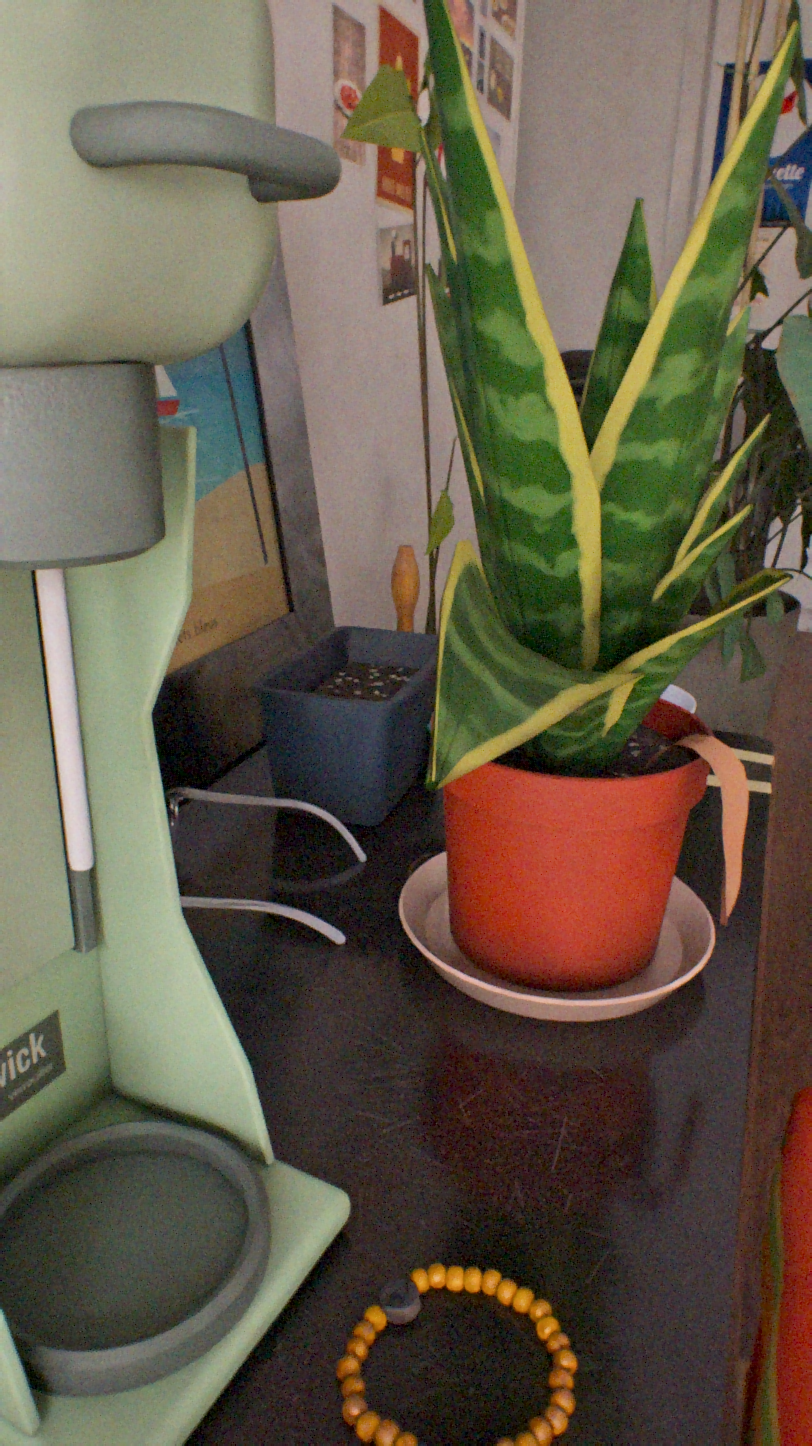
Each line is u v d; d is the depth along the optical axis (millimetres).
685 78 3786
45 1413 301
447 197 365
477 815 503
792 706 3081
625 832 483
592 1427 318
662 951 561
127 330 218
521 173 4108
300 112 1004
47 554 234
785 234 4095
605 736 474
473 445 486
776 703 3104
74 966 393
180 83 202
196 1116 404
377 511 1352
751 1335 1111
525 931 512
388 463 1364
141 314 216
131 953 392
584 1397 327
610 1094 460
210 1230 359
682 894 596
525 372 327
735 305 4244
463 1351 341
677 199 3928
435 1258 376
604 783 463
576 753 474
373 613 1393
